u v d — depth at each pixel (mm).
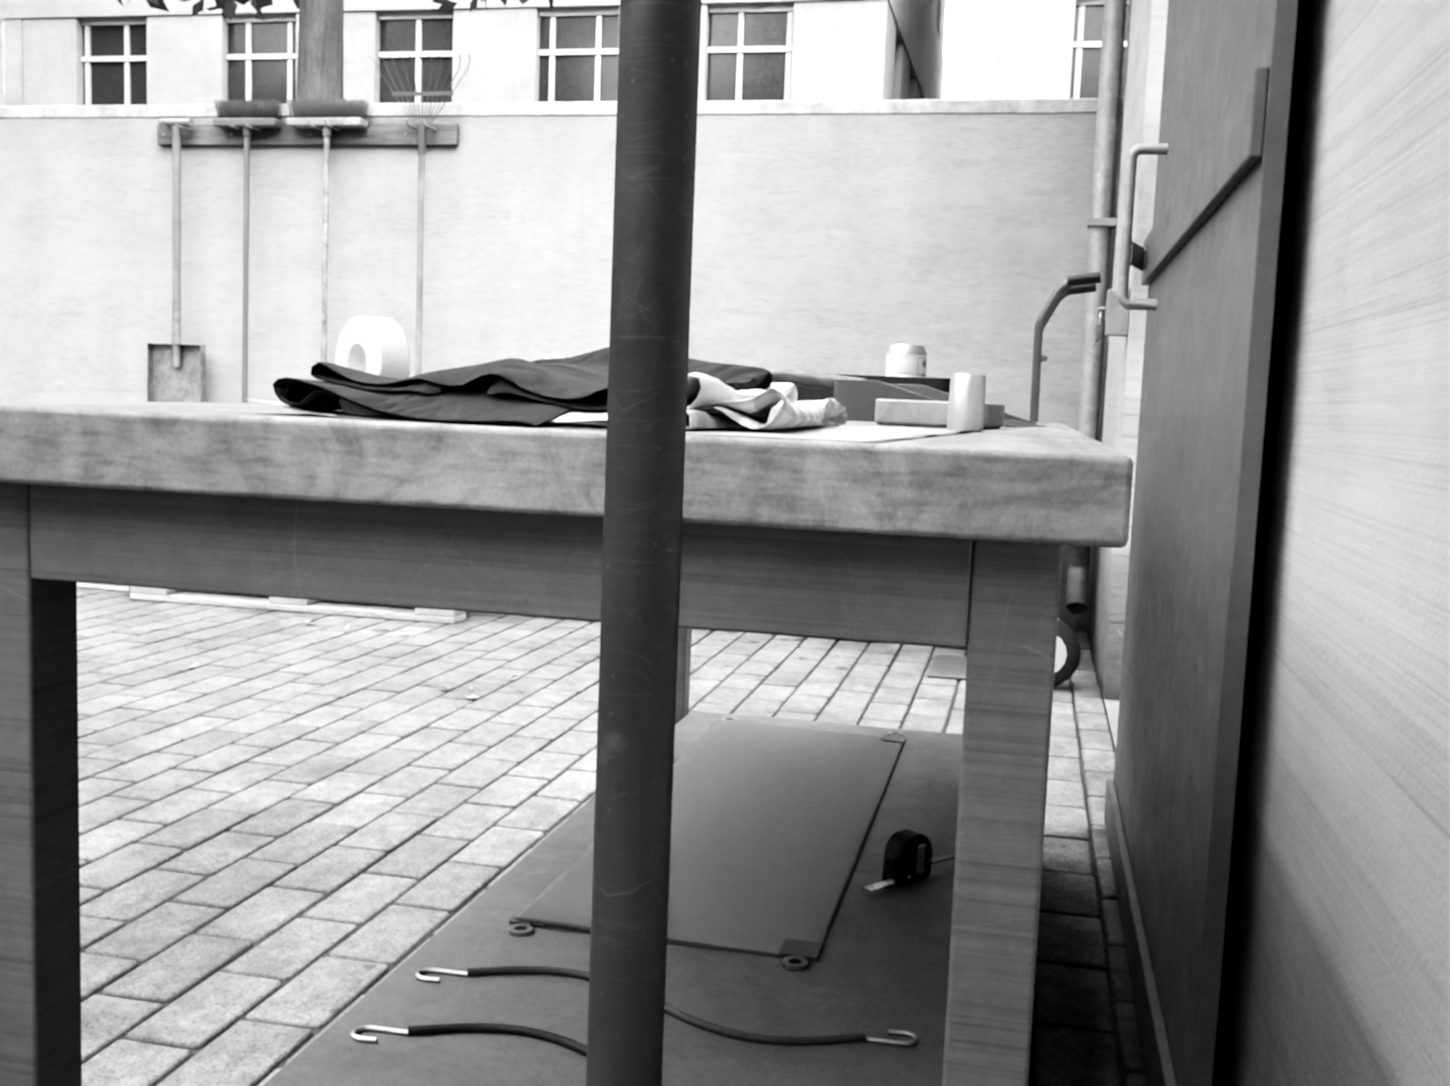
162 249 5643
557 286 5301
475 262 5362
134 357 5717
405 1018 1266
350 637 4281
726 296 5165
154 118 5596
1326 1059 985
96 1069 1557
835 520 704
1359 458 997
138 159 5628
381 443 753
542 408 782
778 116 5062
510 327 5357
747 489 712
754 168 5098
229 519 811
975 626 724
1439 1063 733
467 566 782
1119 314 3731
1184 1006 1409
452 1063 1185
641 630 534
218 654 3933
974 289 4970
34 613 850
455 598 785
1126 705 2401
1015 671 722
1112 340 4511
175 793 2620
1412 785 814
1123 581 3742
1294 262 1306
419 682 3662
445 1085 1147
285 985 1804
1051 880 2308
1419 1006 774
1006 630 721
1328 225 1158
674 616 544
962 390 1157
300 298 5533
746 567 747
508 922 1504
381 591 794
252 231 5551
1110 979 1928
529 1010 1292
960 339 4997
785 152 5068
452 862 2294
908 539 727
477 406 793
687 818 1885
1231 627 1281
